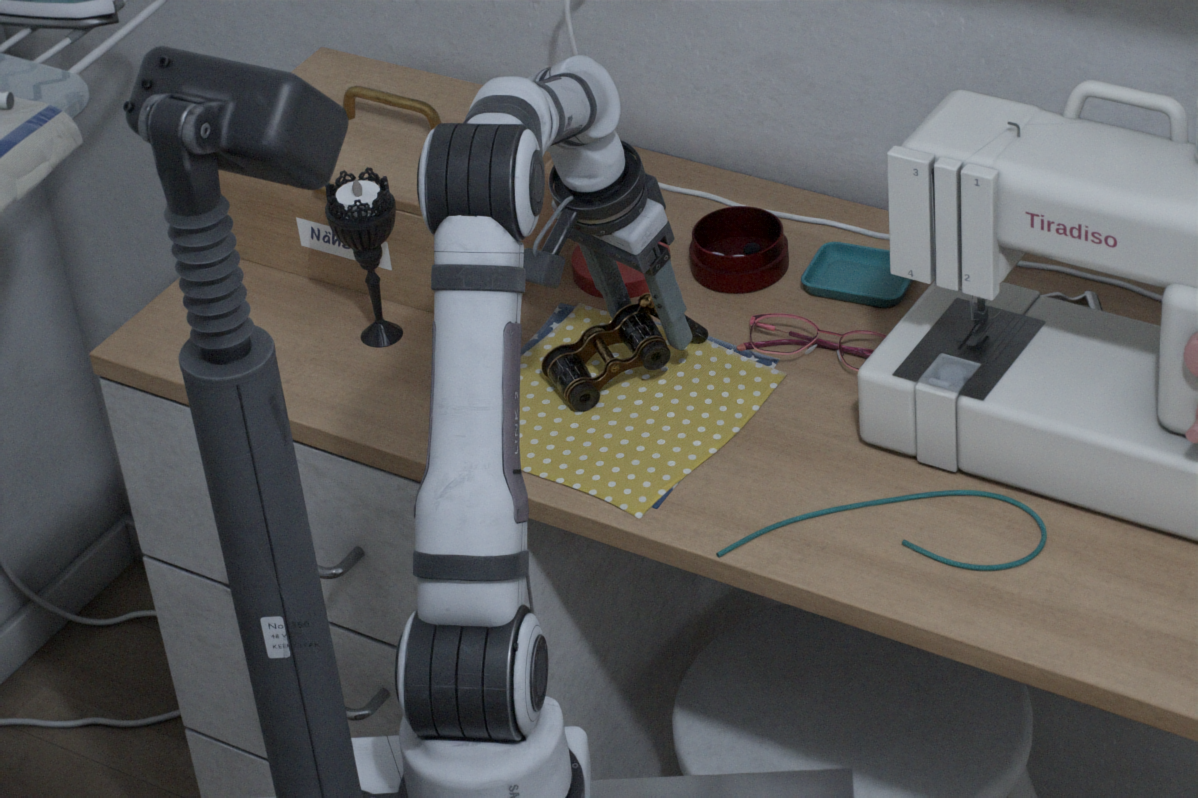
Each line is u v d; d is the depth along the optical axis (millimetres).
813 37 2289
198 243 1485
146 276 2954
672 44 2375
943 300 2112
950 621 1940
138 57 2760
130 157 2855
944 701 2310
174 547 2385
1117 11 2118
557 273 2030
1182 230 1865
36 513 3094
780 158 2382
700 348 2214
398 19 2535
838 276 2273
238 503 1581
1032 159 1926
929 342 2070
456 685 1704
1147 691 1869
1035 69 2188
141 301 2984
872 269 2276
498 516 1695
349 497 2212
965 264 1972
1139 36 2120
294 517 1602
